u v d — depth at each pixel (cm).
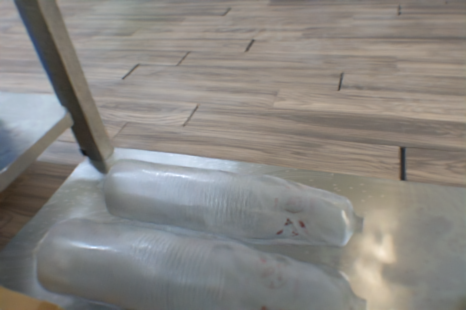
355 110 115.1
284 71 139.3
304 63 142.3
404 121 108.1
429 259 51.2
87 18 214.5
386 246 53.6
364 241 54.7
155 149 111.7
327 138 106.2
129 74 152.5
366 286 49.3
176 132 117.2
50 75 97.2
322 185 64.2
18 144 90.6
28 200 100.9
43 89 151.2
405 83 123.5
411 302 47.0
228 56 154.6
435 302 46.7
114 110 131.9
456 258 50.9
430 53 136.9
